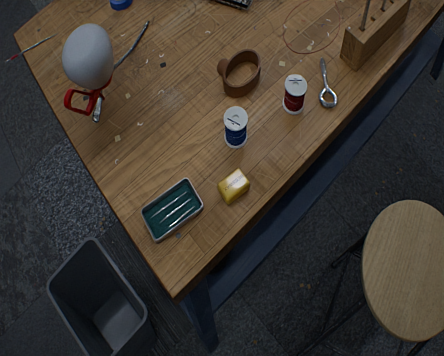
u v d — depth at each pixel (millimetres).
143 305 1156
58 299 1218
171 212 697
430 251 919
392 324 851
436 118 1842
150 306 1515
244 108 789
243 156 744
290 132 763
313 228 1628
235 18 897
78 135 777
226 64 797
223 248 677
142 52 862
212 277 1353
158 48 865
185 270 659
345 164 1516
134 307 1478
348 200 1674
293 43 860
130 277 1565
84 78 669
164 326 1482
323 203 1673
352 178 1716
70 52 661
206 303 970
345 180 1714
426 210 966
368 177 1716
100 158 753
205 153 750
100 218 1675
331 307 1262
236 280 1346
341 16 897
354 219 1637
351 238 1603
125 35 888
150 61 850
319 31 875
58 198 1719
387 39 862
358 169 1734
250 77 821
